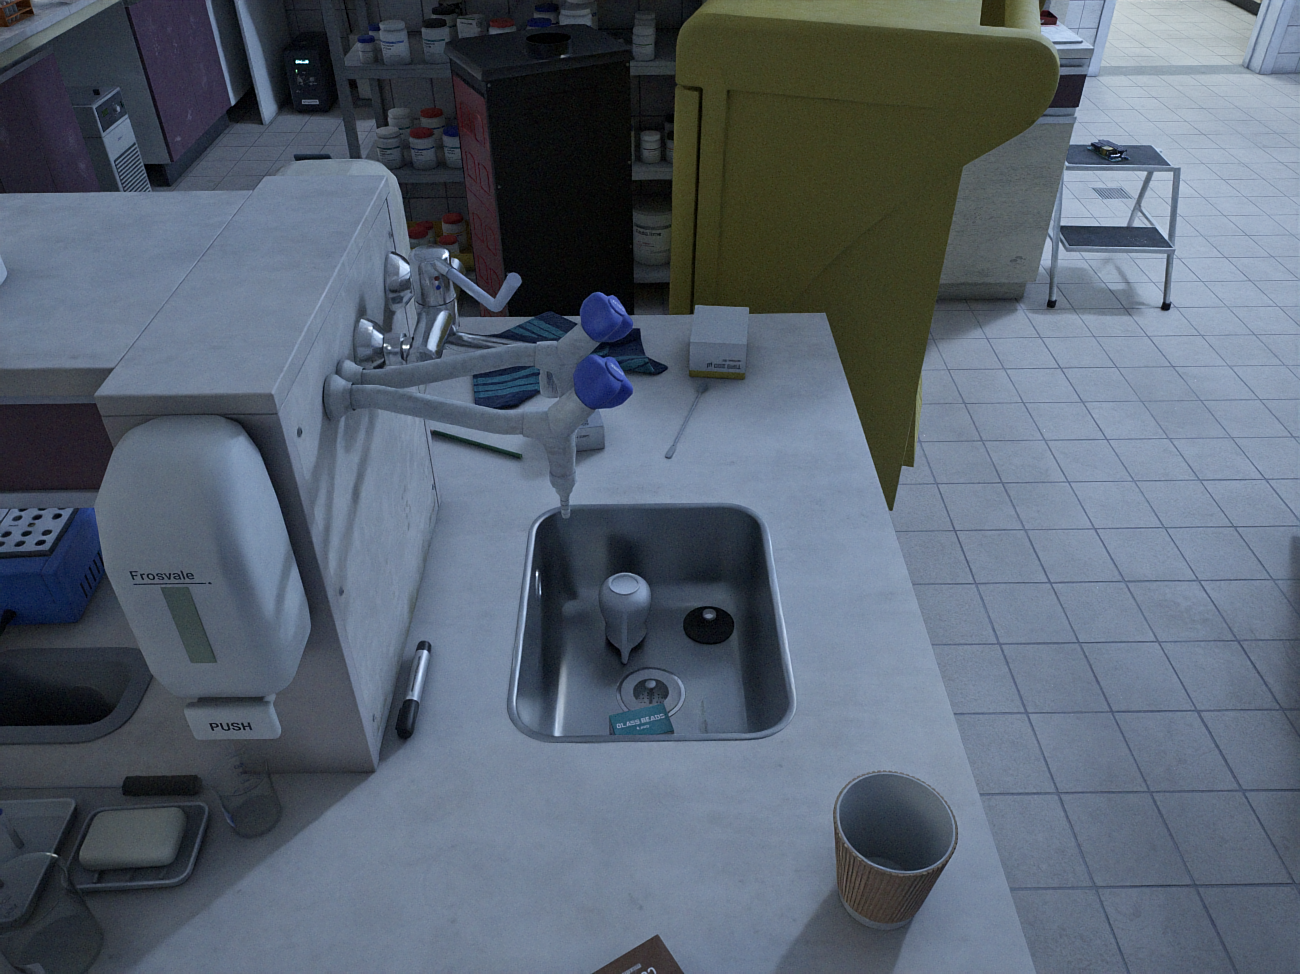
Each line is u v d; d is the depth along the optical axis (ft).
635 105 12.217
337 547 3.012
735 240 7.027
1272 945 5.937
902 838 3.042
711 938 2.930
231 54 17.620
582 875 3.092
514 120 8.090
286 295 2.907
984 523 9.020
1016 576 8.468
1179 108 18.174
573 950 2.906
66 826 3.186
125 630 3.937
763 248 7.004
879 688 3.670
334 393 2.900
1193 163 16.005
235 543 2.397
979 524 9.010
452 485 4.654
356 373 3.038
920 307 7.003
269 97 18.071
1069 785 6.828
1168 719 7.264
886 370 7.361
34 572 3.771
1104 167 11.997
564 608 4.686
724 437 4.940
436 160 11.358
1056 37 10.683
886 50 5.997
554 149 8.379
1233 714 7.294
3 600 3.837
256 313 2.821
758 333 5.757
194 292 2.927
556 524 4.522
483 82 7.861
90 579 4.036
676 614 4.689
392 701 3.642
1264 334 11.670
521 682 3.764
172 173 15.685
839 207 6.686
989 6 7.875
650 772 3.389
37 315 2.824
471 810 3.279
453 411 2.849
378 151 11.284
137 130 15.094
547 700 4.220
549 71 7.964
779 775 3.375
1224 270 12.986
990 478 9.544
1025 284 12.312
